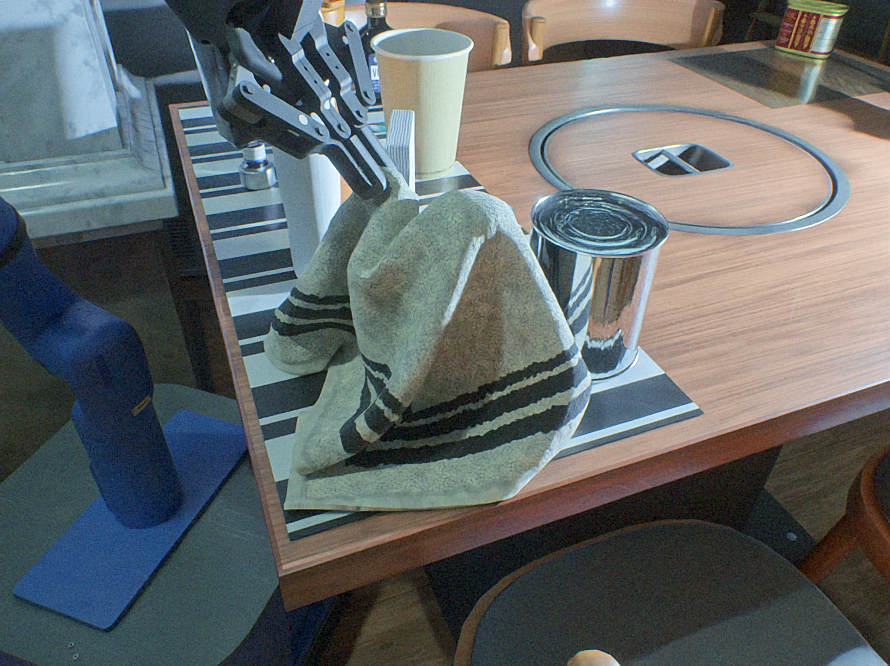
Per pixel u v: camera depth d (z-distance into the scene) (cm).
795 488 140.9
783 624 68.7
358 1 157.6
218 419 110.3
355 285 43.5
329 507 43.5
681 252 70.7
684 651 66.2
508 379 47.3
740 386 54.5
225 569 90.1
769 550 76.2
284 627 94.6
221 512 97.3
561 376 45.4
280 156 56.1
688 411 52.0
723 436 50.6
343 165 42.4
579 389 45.8
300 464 44.8
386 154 44.0
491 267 43.8
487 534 46.3
